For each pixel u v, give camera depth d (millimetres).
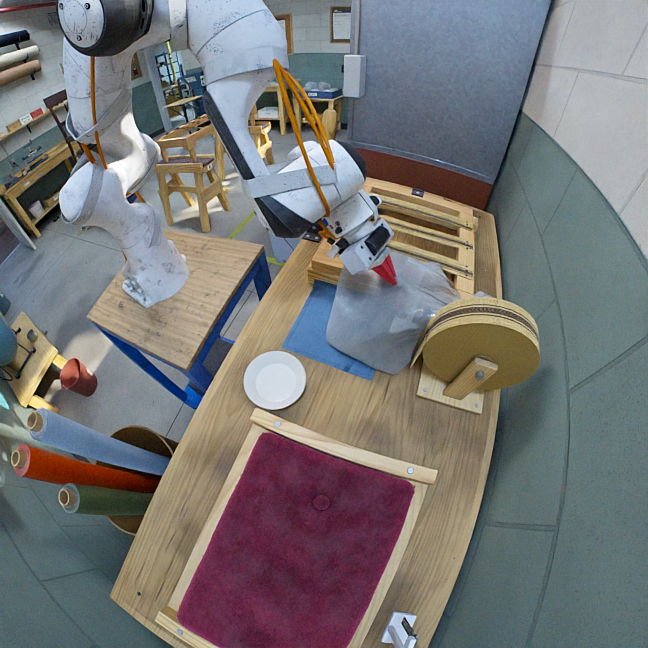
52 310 1676
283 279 705
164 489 418
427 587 317
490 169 909
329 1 1881
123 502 503
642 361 172
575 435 255
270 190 340
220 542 324
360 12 570
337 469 401
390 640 254
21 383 989
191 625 229
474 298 382
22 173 1864
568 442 264
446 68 654
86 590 300
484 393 529
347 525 346
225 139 278
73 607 234
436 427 495
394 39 628
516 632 148
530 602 164
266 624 249
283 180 335
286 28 2302
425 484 416
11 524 297
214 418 508
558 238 429
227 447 477
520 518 285
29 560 256
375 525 345
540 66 463
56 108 2048
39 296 1782
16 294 1824
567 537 179
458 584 320
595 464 196
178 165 1674
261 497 371
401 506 364
